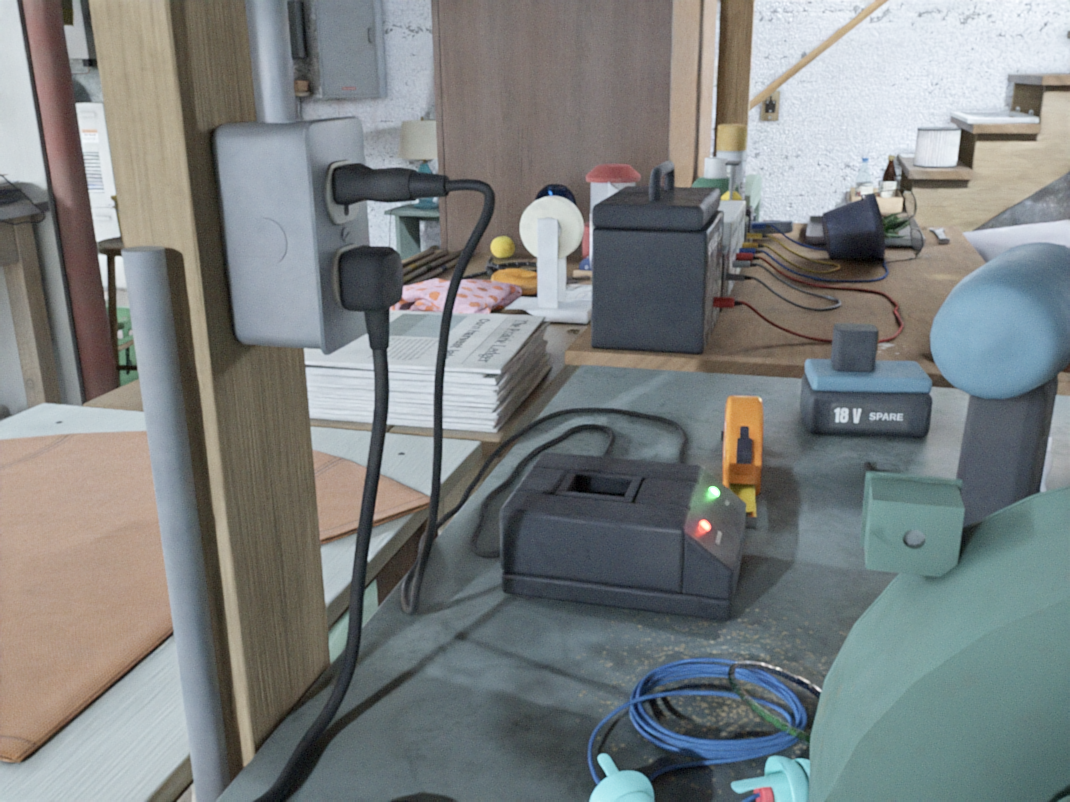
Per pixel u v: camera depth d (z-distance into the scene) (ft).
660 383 3.704
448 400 4.026
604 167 7.139
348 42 18.769
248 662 1.708
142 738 2.080
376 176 1.489
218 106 1.507
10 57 8.907
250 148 1.472
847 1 16.689
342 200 1.508
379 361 1.608
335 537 2.945
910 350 4.094
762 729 1.765
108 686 2.244
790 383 3.687
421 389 4.035
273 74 1.496
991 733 0.696
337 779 1.653
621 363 4.105
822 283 5.375
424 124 18.228
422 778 1.653
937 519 0.775
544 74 7.592
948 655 0.692
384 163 19.656
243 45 1.560
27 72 8.907
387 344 1.604
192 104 1.446
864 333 3.110
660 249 3.973
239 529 1.649
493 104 7.762
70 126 9.008
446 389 3.998
